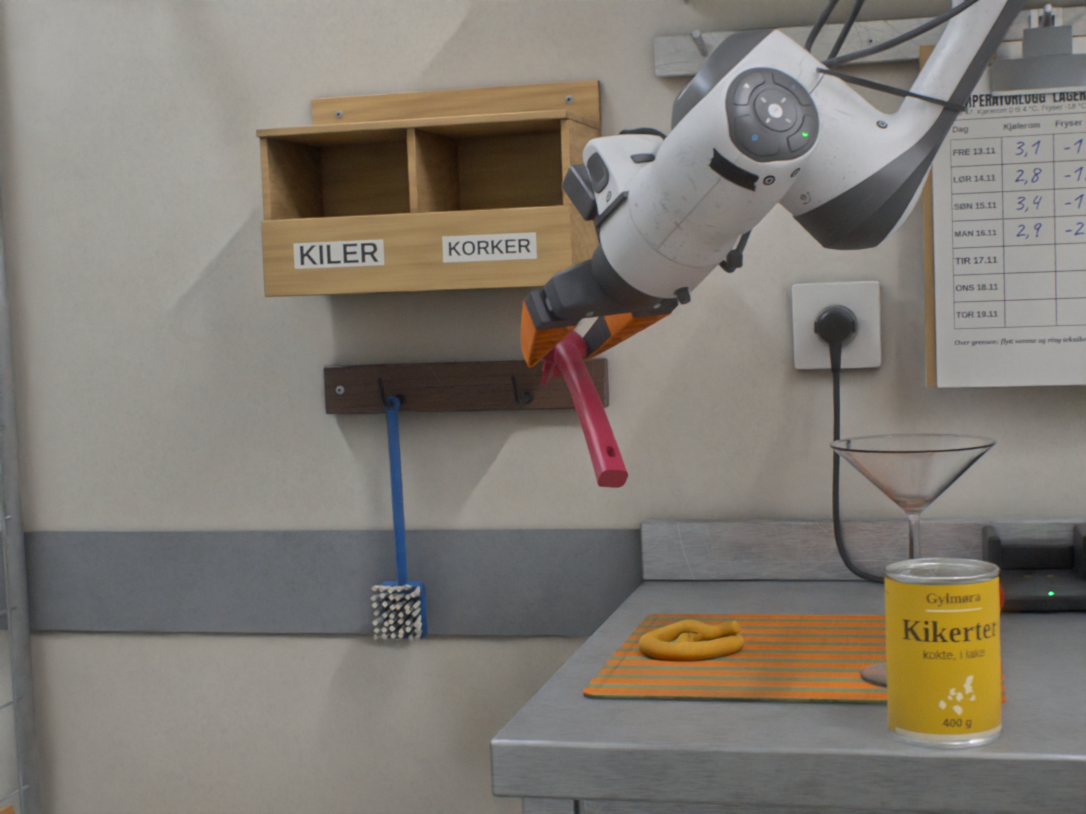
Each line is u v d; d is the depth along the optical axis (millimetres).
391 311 1763
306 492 1802
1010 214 1576
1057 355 1577
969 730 1079
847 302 1643
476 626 1765
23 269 1856
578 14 1691
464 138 1720
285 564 1809
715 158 1117
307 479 1800
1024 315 1580
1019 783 1062
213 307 1808
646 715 1188
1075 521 1604
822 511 1678
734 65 1181
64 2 1818
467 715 1781
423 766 1798
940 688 1077
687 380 1697
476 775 1785
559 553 1738
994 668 1088
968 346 1594
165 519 1842
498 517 1755
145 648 1861
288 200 1668
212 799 1858
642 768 1118
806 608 1536
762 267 1671
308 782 1830
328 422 1789
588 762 1126
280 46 1766
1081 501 1620
